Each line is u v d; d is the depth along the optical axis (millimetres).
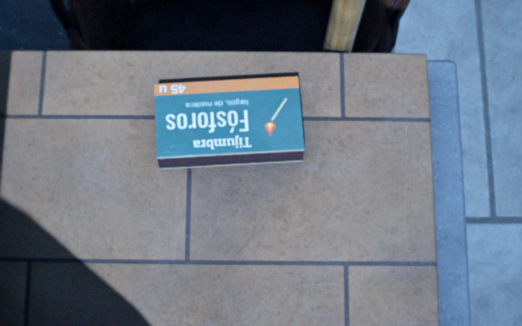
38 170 974
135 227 958
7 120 989
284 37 1992
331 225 960
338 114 993
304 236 956
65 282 941
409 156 980
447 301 969
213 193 968
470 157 1928
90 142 982
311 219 961
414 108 995
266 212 963
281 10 2009
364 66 1008
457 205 998
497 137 1942
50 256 949
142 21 2000
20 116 990
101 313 933
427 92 1001
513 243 1879
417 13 2017
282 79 975
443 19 2014
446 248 985
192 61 1008
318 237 956
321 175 974
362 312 935
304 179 973
